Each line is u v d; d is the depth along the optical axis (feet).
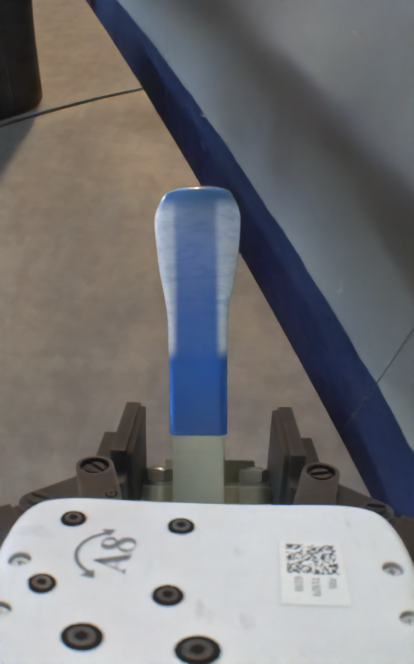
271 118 2.930
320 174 2.650
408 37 1.641
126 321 1.521
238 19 2.828
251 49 2.836
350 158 2.350
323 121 2.447
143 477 0.658
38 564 0.341
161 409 1.388
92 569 0.338
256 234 3.693
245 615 0.296
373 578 0.334
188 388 0.583
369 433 2.977
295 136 2.752
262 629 0.283
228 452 1.336
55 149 1.897
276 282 3.624
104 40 2.373
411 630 0.276
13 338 1.470
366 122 2.133
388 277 2.375
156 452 1.326
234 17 2.863
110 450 0.549
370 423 2.934
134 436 0.588
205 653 0.259
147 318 1.530
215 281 0.586
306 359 3.534
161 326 1.519
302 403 1.418
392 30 1.706
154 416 1.376
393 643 0.264
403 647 0.258
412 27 1.586
